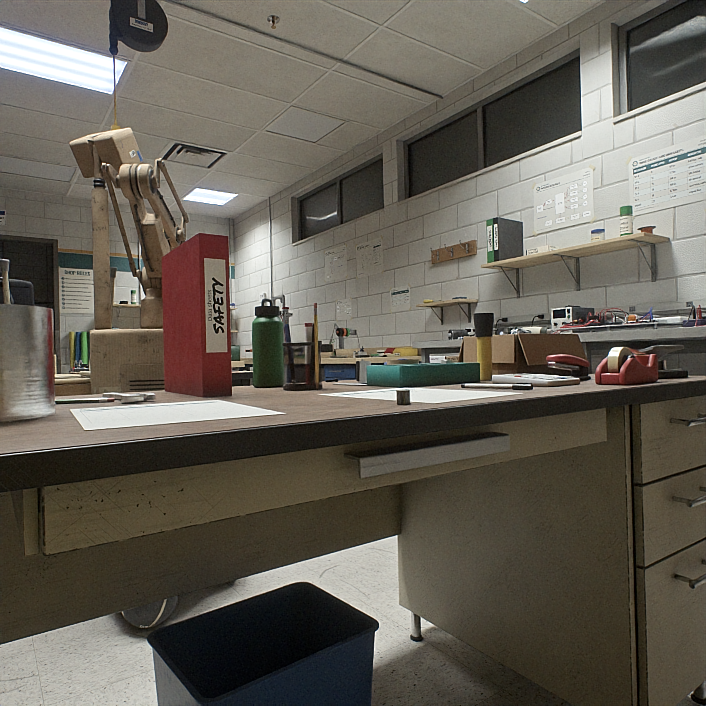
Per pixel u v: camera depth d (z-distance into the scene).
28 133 4.819
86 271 6.779
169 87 4.069
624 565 0.996
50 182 6.143
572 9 3.258
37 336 0.660
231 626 1.024
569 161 3.398
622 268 3.130
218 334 0.968
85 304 6.765
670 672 1.036
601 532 1.032
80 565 1.059
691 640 1.088
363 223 5.236
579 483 1.068
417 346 3.500
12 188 6.318
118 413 0.688
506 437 0.747
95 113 4.465
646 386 0.964
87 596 1.065
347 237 5.469
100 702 1.277
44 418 0.657
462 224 4.162
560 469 1.103
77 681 1.364
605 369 1.035
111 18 2.881
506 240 3.581
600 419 0.944
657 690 1.006
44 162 5.503
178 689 0.823
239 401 0.842
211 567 1.211
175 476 0.518
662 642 1.020
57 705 1.270
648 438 1.004
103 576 1.082
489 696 1.264
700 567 1.117
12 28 3.289
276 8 3.180
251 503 0.563
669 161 2.903
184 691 0.802
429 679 1.335
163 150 5.274
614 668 1.015
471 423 0.699
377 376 1.149
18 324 0.638
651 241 2.902
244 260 7.618
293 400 0.835
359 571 2.014
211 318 0.961
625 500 0.992
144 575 1.128
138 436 0.480
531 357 1.300
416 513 1.475
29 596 1.009
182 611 1.729
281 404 0.769
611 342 2.710
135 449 0.460
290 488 0.590
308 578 1.962
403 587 1.527
